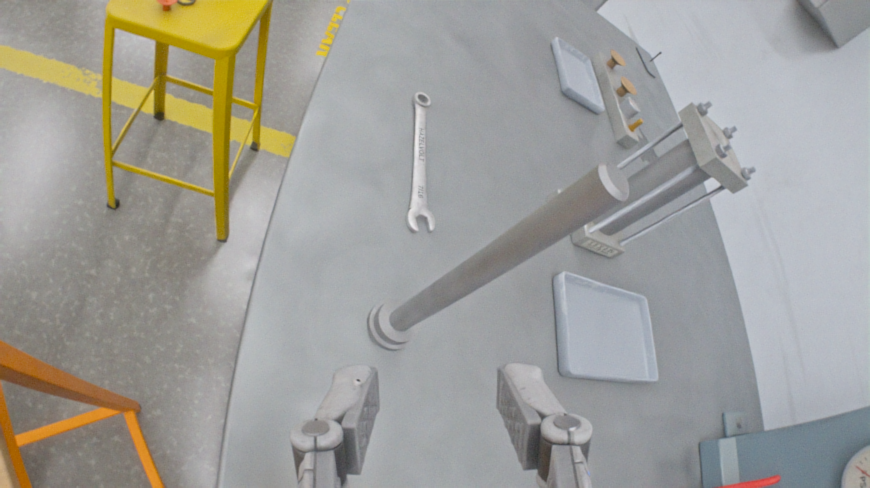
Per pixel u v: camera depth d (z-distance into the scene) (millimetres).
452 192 376
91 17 1070
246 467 199
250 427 211
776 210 625
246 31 637
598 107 598
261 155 1262
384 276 303
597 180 135
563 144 516
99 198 919
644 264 502
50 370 314
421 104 394
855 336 448
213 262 1046
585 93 619
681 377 449
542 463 85
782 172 627
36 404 638
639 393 396
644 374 408
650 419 389
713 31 826
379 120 367
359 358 266
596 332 394
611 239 443
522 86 527
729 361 534
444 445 269
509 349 334
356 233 306
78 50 1007
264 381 227
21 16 894
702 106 326
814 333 511
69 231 839
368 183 331
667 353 452
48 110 892
